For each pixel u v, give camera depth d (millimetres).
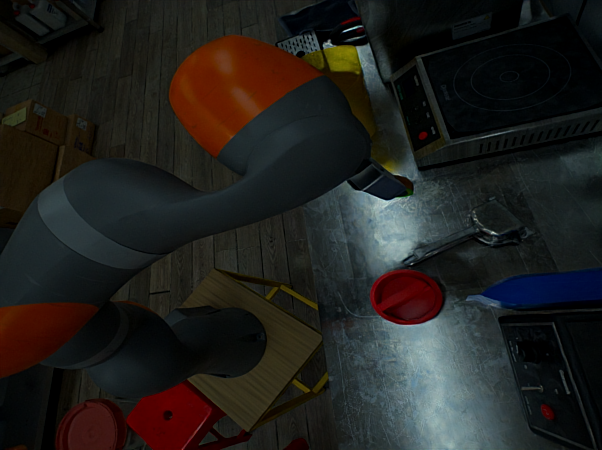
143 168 342
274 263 1821
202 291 1187
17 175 2005
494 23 852
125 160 351
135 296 2037
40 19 3187
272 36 2481
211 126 287
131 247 334
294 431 1496
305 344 1008
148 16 3130
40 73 3399
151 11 3145
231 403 1016
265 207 304
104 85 2958
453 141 779
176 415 1228
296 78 276
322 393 1515
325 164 285
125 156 2528
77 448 1540
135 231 319
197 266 1972
